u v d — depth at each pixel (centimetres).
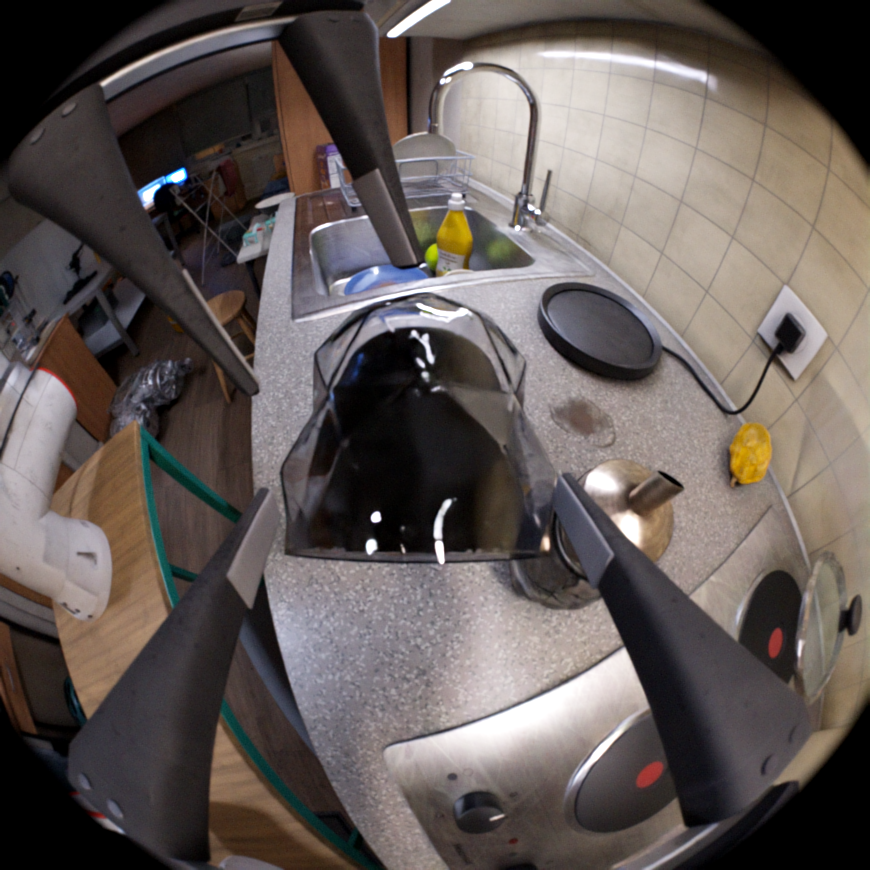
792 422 22.6
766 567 20.1
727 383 33.0
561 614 21.4
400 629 21.1
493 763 14.4
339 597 22.3
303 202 71.9
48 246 87.7
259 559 7.4
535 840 8.7
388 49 65.1
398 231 8.7
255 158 326.6
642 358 34.6
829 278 10.7
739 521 24.2
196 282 228.0
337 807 53.2
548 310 39.0
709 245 27.6
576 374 34.7
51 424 18.4
